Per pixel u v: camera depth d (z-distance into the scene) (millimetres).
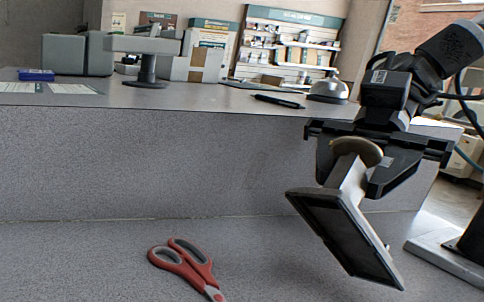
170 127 442
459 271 389
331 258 425
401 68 373
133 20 4669
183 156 465
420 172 549
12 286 346
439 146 308
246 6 4746
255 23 4883
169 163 466
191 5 4683
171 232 469
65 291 344
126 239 446
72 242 432
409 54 373
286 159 493
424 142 305
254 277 381
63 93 513
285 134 473
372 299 350
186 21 4773
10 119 407
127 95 539
